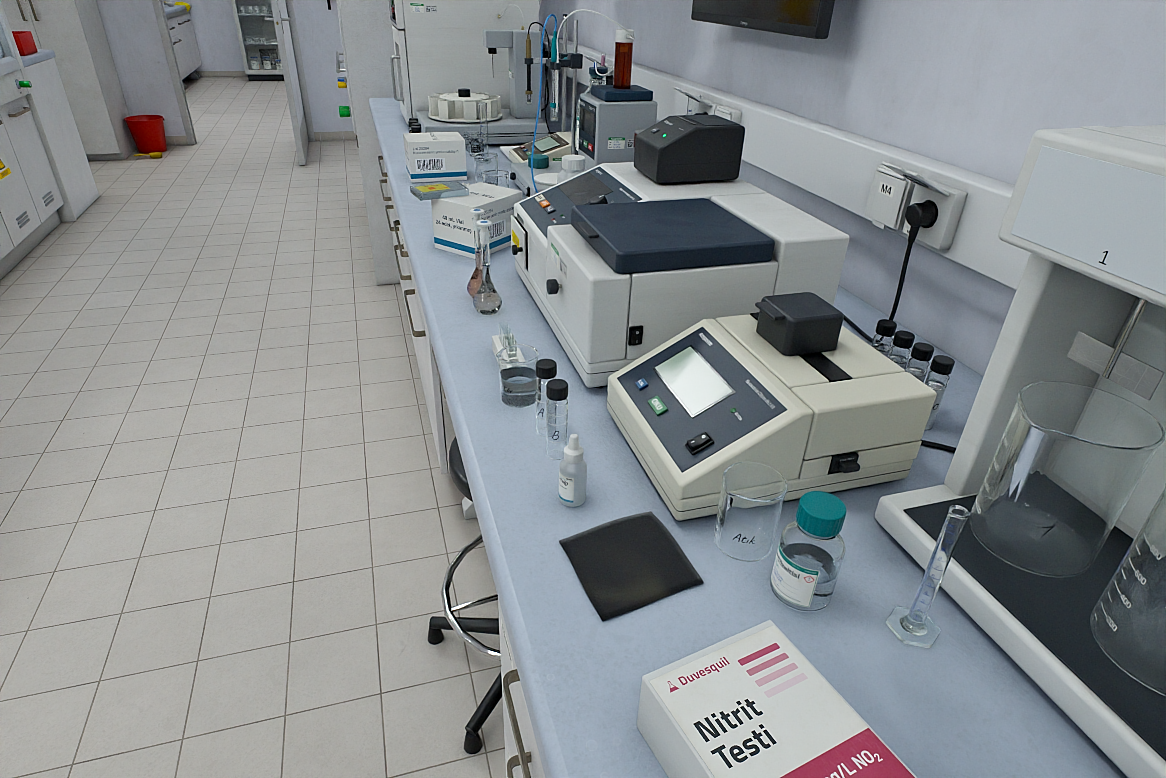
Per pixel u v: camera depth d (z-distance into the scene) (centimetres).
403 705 153.1
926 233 101.4
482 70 243.0
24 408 249.1
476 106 225.7
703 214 101.3
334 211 457.9
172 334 301.4
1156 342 63.2
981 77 97.4
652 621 62.4
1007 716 55.3
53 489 211.8
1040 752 52.8
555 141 200.6
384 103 293.8
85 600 175.6
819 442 72.4
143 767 139.8
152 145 576.1
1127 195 48.3
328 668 160.6
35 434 235.8
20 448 228.9
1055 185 53.3
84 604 174.5
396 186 183.6
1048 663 55.3
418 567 188.4
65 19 500.9
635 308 90.6
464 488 124.0
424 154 184.3
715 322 87.3
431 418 210.2
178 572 184.5
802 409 70.2
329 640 167.3
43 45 504.7
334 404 257.0
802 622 62.8
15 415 245.2
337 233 420.6
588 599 64.4
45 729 146.1
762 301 82.5
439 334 110.2
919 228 102.5
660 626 62.0
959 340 107.0
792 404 71.0
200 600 176.6
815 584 61.5
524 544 70.4
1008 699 56.6
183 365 278.6
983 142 98.4
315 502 210.0
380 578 184.7
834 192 123.2
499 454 83.3
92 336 297.7
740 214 101.9
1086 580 62.5
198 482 216.5
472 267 135.3
